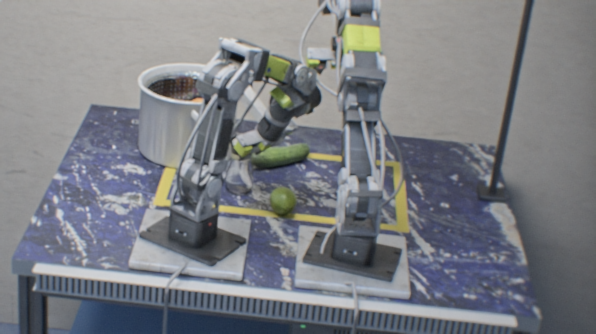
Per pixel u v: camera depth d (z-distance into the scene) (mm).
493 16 2777
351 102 2242
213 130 2196
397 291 2176
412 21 2802
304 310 2165
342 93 2249
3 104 3009
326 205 2505
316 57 2453
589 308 3113
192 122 2553
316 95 2360
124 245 2293
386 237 2360
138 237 2292
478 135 2919
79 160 2621
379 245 2310
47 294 2257
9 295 3276
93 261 2230
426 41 2821
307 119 2945
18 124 3030
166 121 2563
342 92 2250
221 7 2833
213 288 2178
